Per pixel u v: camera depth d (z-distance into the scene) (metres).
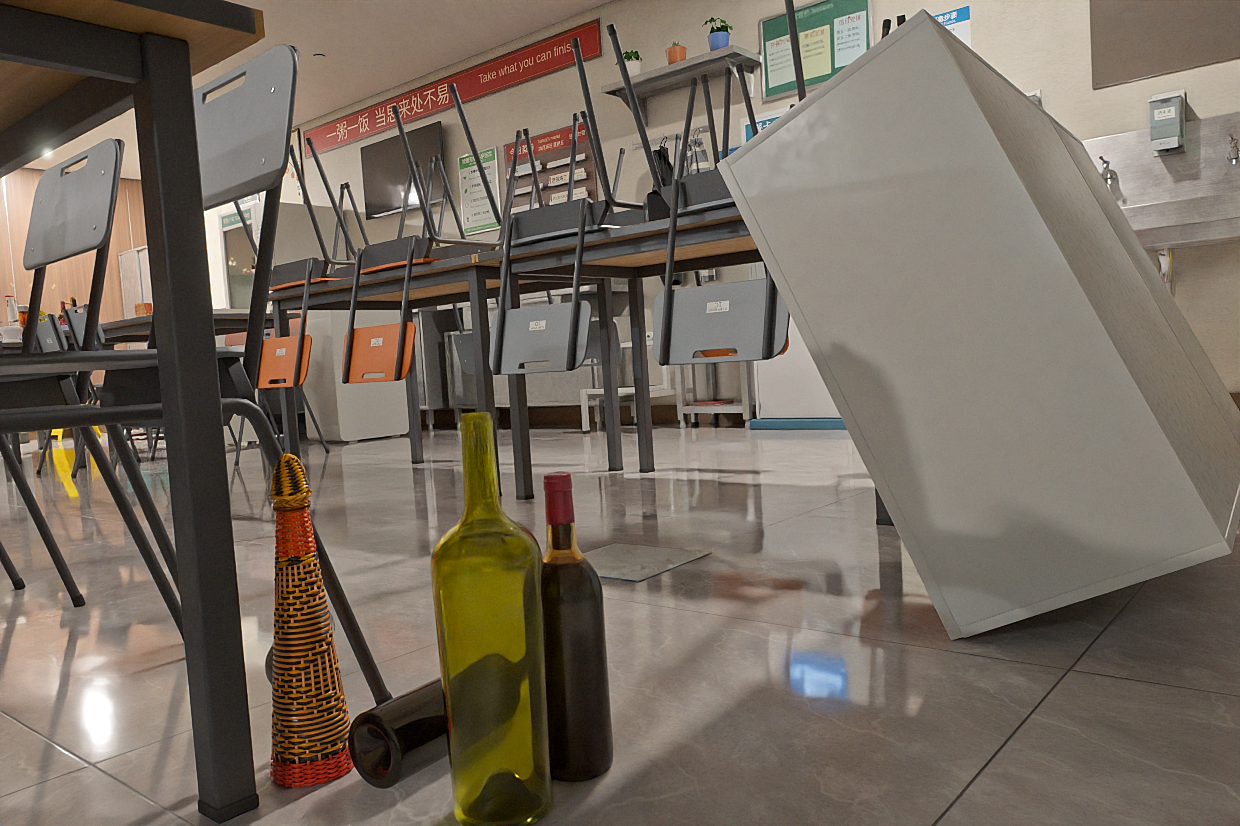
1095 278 1.243
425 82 6.714
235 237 7.501
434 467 3.881
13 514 3.227
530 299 5.534
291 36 5.795
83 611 1.723
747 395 4.770
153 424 1.157
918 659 1.172
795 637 1.293
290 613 0.925
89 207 1.482
